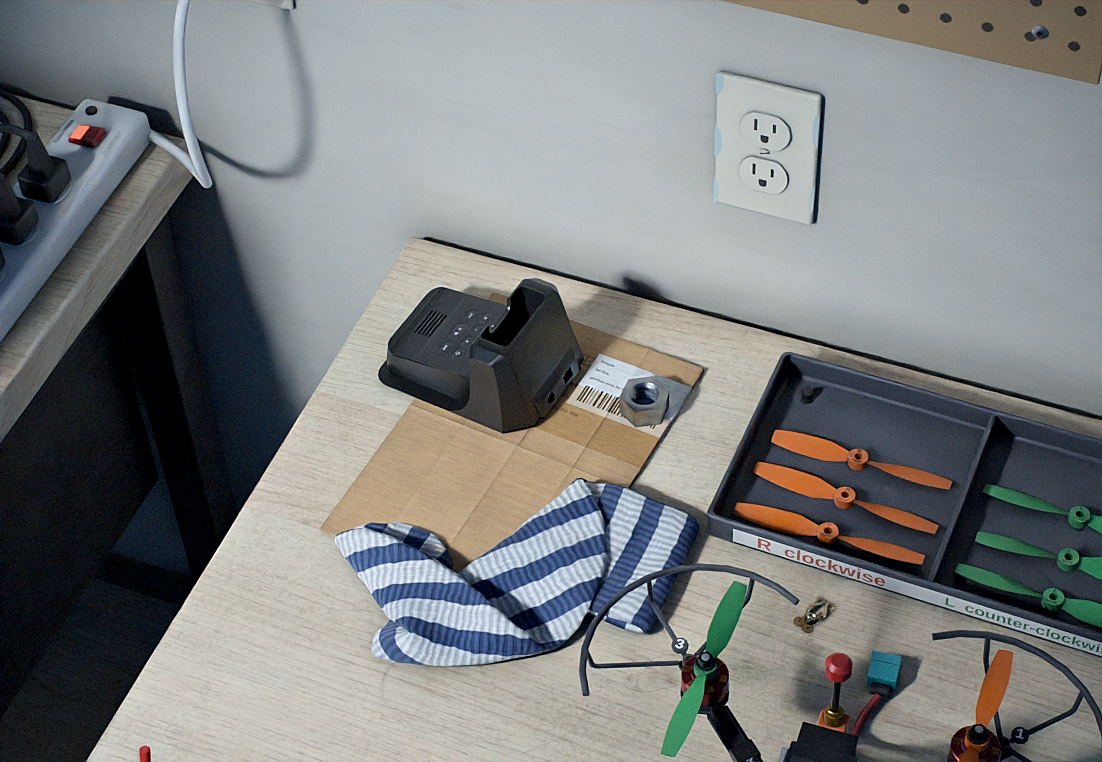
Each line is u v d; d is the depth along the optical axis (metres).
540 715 1.368
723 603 1.314
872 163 1.436
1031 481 1.467
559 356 1.524
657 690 1.377
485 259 1.629
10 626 1.745
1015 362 1.516
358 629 1.417
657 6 1.411
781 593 1.318
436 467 1.497
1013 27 1.286
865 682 1.374
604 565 1.420
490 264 1.625
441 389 1.533
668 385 1.536
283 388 1.882
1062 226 1.411
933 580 1.398
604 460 1.494
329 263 1.733
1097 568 1.414
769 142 1.447
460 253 1.634
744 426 1.514
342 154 1.633
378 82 1.563
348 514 1.474
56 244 1.571
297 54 1.574
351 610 1.427
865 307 1.535
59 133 1.635
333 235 1.706
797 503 1.463
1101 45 1.271
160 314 1.749
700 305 1.600
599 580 1.413
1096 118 1.339
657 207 1.544
